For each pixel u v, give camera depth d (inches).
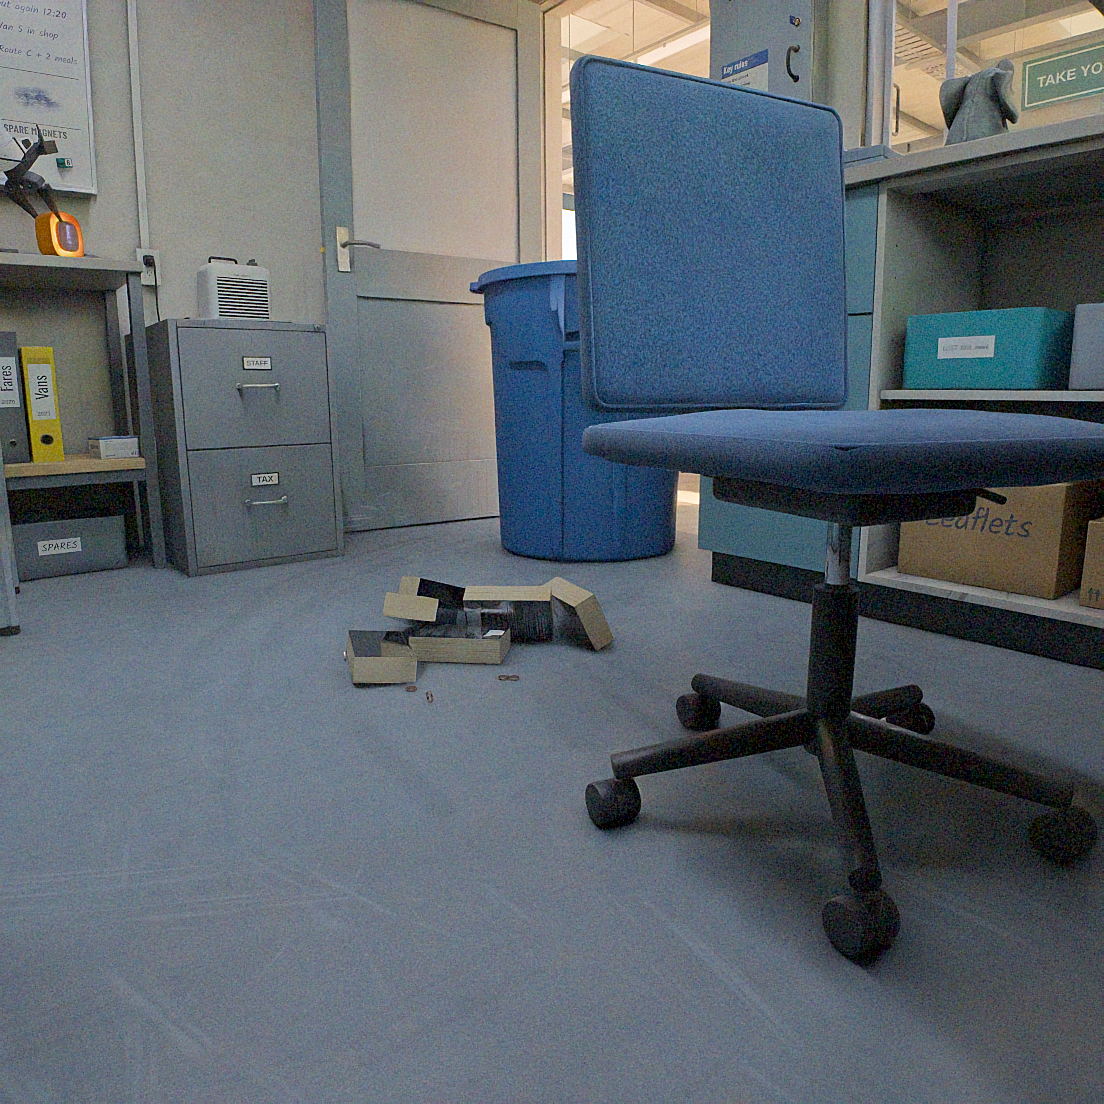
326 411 91.96
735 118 38.54
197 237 101.97
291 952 26.69
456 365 117.96
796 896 29.66
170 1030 23.03
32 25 85.79
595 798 34.73
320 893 30.06
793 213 40.71
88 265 79.35
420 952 26.78
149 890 30.01
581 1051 22.49
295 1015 23.81
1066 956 25.71
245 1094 20.84
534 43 116.31
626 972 25.77
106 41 91.44
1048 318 53.82
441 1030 23.30
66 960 25.90
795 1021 23.46
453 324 116.62
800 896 29.65
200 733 44.73
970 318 56.91
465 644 56.40
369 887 30.48
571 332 84.77
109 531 87.95
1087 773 38.68
